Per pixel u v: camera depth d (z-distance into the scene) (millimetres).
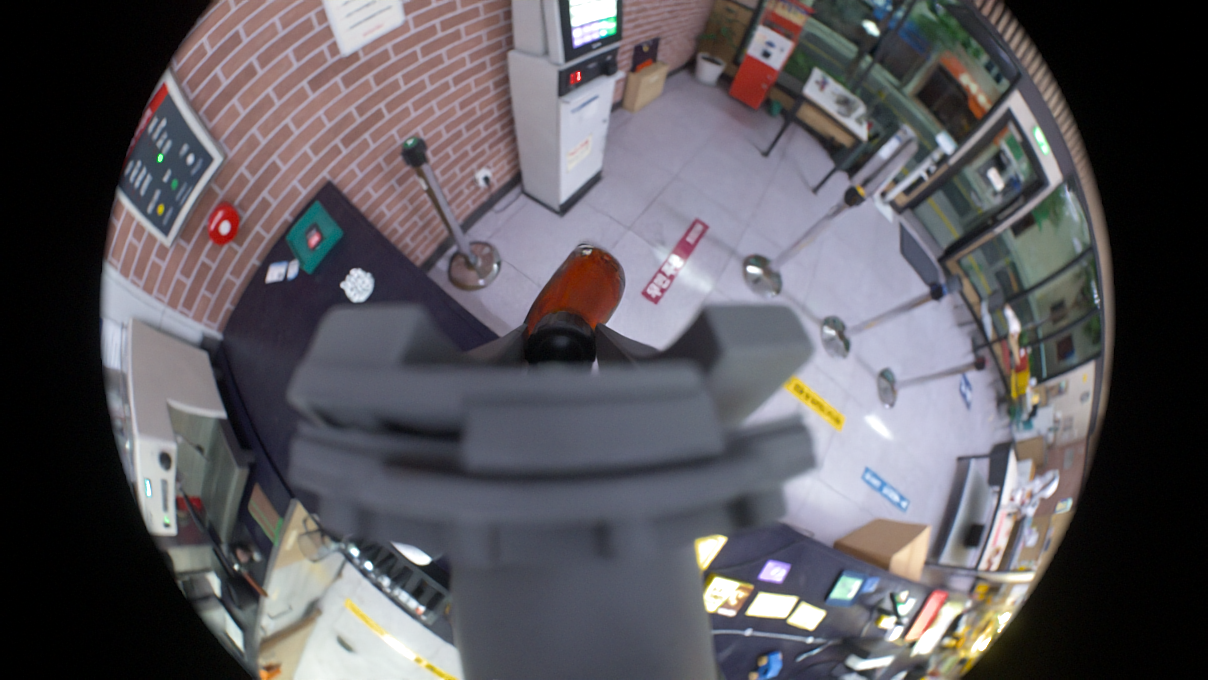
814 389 1625
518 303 1591
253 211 478
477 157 1358
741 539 536
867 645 314
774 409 1559
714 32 2213
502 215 1753
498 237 1702
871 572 494
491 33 846
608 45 960
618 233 1796
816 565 512
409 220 1224
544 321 135
